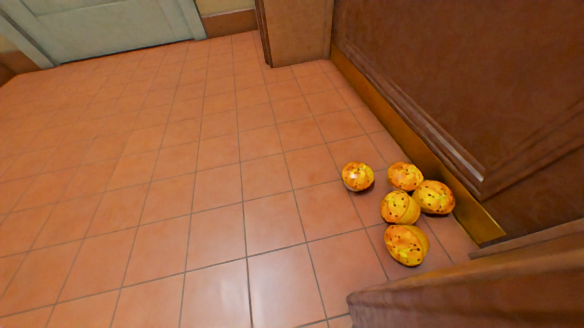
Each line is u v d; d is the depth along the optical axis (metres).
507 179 0.304
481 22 0.303
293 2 0.731
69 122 0.801
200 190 0.534
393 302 0.158
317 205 0.475
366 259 0.394
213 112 0.749
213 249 0.434
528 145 0.277
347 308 0.349
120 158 0.641
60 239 0.483
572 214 0.245
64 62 1.199
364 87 0.670
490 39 0.296
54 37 1.097
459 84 0.358
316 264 0.397
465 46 0.334
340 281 0.375
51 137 0.749
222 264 0.413
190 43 1.219
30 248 0.476
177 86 0.900
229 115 0.728
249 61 0.988
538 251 0.098
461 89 0.357
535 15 0.245
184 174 0.574
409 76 0.473
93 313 0.380
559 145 0.242
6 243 0.490
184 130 0.699
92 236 0.480
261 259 0.412
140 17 1.108
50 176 0.621
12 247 0.482
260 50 1.057
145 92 0.894
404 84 0.495
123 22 1.110
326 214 0.459
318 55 0.912
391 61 0.523
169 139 0.677
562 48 0.229
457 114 0.375
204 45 1.176
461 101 0.361
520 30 0.261
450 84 0.375
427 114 0.444
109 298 0.394
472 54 0.326
